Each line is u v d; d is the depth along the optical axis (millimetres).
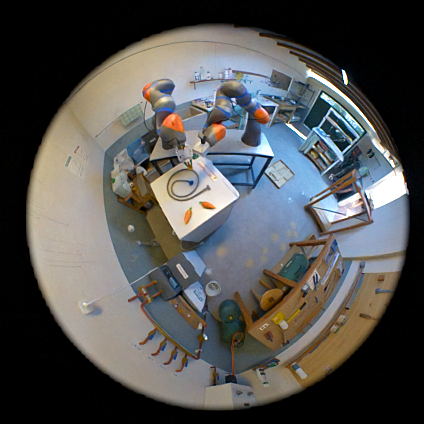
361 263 382
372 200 1167
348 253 673
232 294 1380
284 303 593
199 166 902
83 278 210
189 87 932
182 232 761
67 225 217
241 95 427
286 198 1766
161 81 254
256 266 1486
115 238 695
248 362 417
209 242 1574
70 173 264
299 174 1927
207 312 1236
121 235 802
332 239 713
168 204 813
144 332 325
